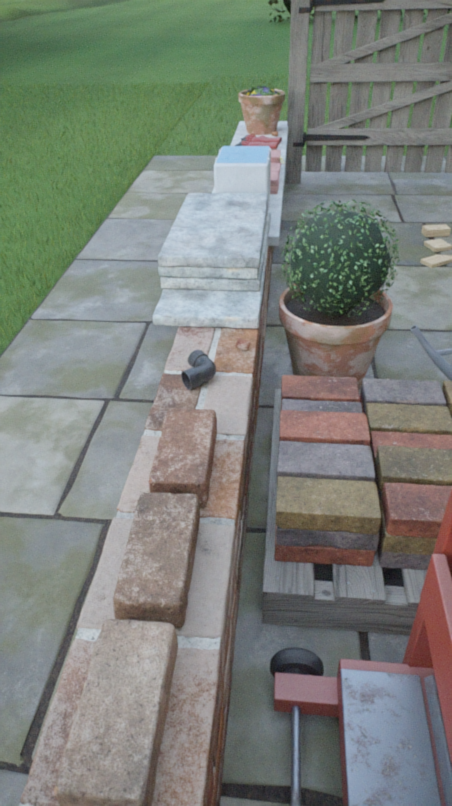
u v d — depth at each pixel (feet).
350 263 5.220
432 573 2.695
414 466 4.006
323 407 4.833
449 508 2.643
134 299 8.099
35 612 4.170
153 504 3.328
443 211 10.654
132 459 5.453
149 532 3.162
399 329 7.298
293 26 10.606
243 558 4.507
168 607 2.823
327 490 3.840
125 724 2.359
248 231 6.071
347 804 2.785
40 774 2.425
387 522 3.718
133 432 5.768
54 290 8.391
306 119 17.063
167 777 2.404
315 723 3.514
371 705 3.109
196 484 3.477
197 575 3.201
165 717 2.554
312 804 3.190
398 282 8.333
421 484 3.942
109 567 3.257
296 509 3.713
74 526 4.806
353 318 5.819
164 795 2.352
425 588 2.809
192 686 2.707
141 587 2.882
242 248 5.717
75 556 4.562
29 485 5.206
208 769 2.474
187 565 2.990
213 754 2.791
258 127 10.913
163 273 5.729
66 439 5.708
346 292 5.351
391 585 4.280
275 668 3.561
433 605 2.656
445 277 8.430
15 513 4.962
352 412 4.771
